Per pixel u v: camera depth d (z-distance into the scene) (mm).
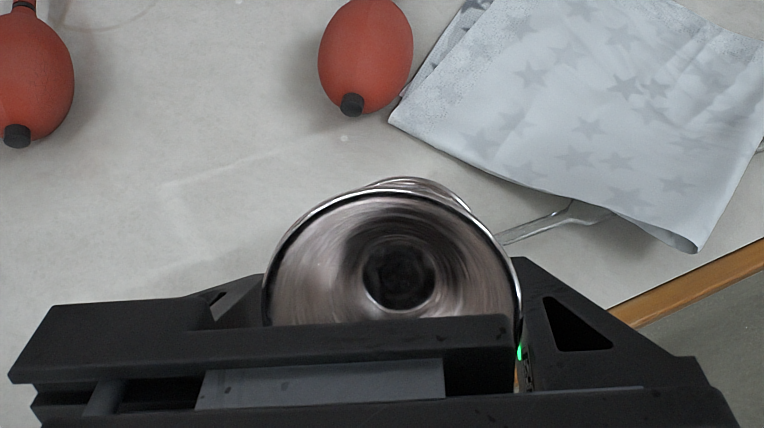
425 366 96
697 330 1102
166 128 295
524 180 277
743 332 1104
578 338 135
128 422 89
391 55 272
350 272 161
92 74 309
